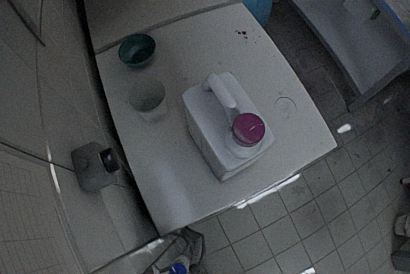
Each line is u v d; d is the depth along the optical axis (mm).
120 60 705
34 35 311
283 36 1772
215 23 751
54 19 442
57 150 296
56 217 216
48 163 256
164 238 727
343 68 1465
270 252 1337
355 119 1592
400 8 847
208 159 542
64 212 249
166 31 738
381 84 1176
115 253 330
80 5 840
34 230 166
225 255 1331
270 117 661
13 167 173
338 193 1441
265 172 619
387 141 1552
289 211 1409
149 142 634
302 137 648
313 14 1568
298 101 678
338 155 1513
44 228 184
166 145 633
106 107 748
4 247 115
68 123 375
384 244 1331
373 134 1564
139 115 655
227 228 1377
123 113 656
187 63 703
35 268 139
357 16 1559
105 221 359
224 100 385
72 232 243
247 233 1370
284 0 1905
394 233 1350
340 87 1661
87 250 253
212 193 602
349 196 1435
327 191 1445
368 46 1515
